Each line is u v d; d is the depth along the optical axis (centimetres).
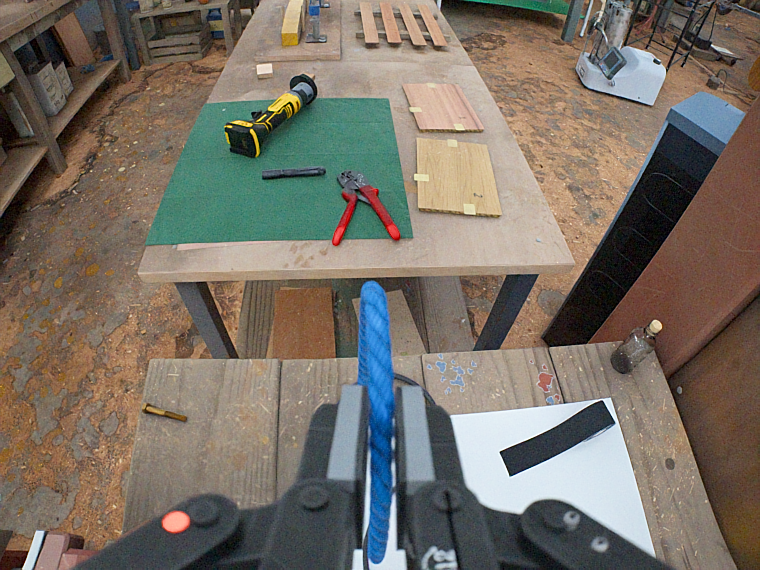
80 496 110.4
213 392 50.8
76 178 207.6
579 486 45.4
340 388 52.5
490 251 76.9
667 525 41.7
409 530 6.9
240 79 115.2
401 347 126.3
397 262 73.9
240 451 46.5
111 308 156.6
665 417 51.1
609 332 71.7
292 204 81.6
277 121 92.6
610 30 271.9
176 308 159.1
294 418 49.6
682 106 84.1
